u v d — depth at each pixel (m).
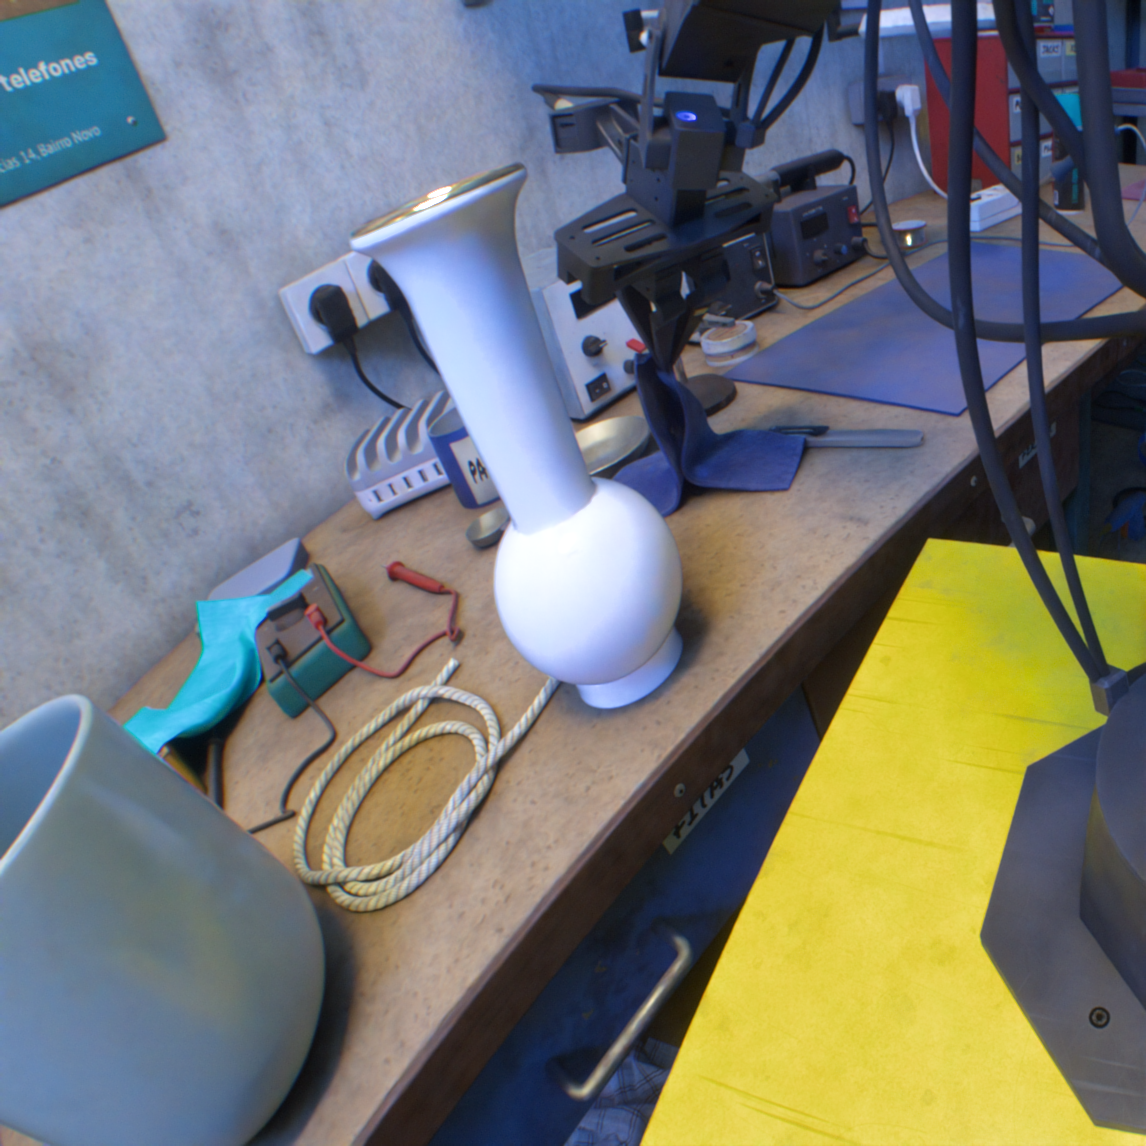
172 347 0.350
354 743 0.335
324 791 0.316
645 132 0.290
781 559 0.442
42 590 0.296
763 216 0.407
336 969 0.248
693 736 0.347
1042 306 0.731
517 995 0.272
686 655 0.385
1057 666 0.402
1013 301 0.744
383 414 0.565
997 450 0.209
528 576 0.290
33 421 0.263
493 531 0.462
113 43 0.223
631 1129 0.702
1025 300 0.175
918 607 0.436
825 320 0.730
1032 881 0.306
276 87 0.345
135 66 0.243
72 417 0.290
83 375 0.290
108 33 0.217
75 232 0.251
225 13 0.282
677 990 0.854
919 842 0.329
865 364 0.637
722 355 0.661
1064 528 0.227
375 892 0.272
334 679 0.373
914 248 0.931
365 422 0.549
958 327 0.180
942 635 0.420
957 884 0.315
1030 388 0.194
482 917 0.274
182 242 0.328
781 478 0.501
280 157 0.375
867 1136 0.243
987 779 0.352
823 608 0.415
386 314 0.530
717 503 0.490
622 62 0.645
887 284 0.807
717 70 0.285
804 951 0.292
